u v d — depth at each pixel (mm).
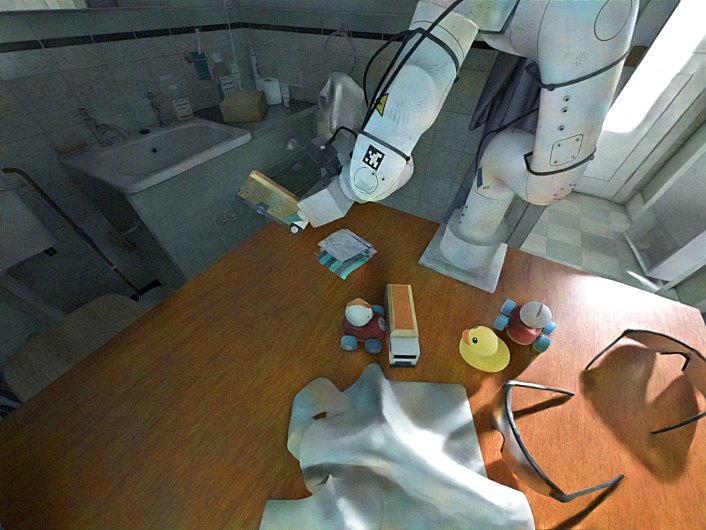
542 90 289
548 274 616
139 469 358
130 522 323
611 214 2212
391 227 731
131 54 1036
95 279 1213
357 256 632
